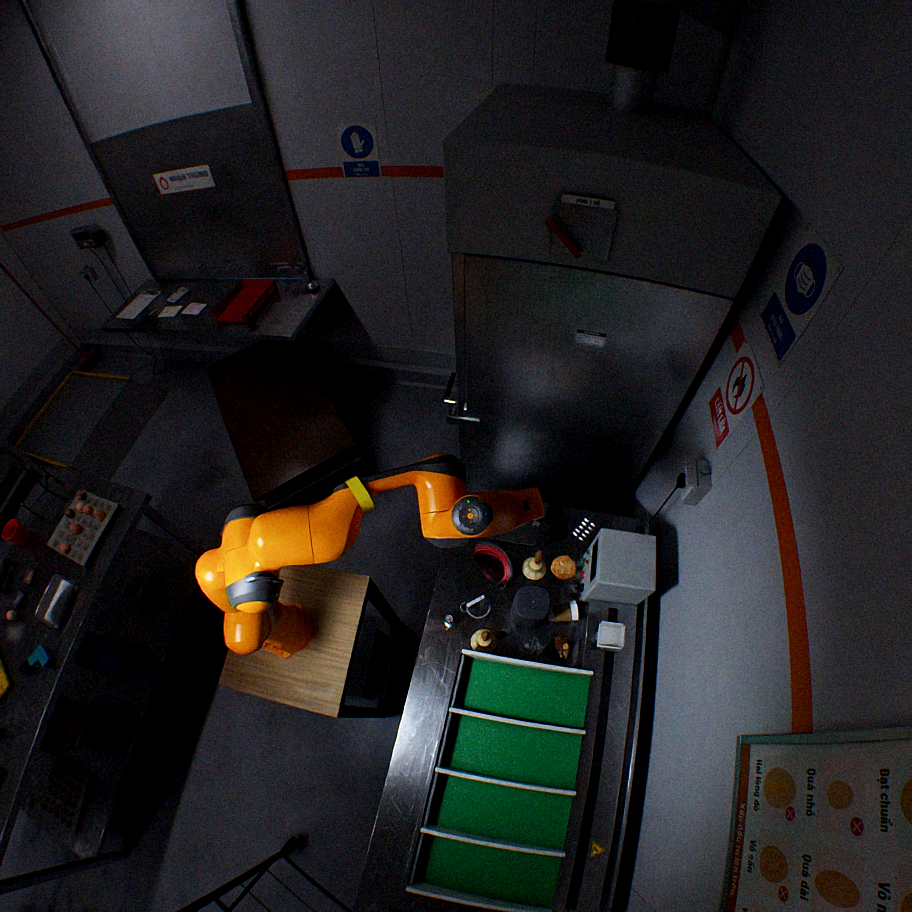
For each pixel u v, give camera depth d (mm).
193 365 3212
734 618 855
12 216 2097
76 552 1381
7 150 1637
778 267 841
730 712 756
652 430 1443
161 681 1867
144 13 1100
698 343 1095
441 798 980
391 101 1463
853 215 555
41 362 2938
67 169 1790
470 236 994
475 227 970
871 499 507
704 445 1220
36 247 2355
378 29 1207
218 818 1509
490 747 1050
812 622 589
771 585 742
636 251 924
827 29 515
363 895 863
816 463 664
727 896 498
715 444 1134
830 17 495
